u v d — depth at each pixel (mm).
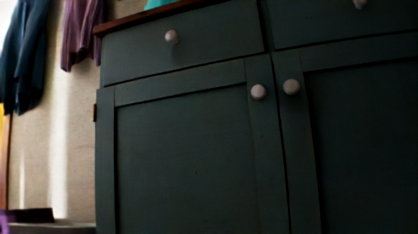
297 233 601
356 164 598
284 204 622
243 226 647
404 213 543
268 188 640
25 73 1400
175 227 695
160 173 734
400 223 541
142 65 812
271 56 716
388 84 605
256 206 648
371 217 565
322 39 671
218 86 723
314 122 644
